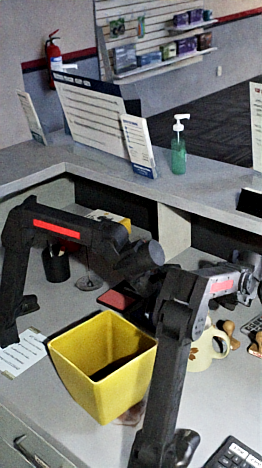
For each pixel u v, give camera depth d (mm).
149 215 2070
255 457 1141
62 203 2310
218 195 1664
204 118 6651
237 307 1627
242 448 1161
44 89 5251
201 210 1626
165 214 1794
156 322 1020
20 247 1317
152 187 1746
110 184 1870
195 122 6528
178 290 1043
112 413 1243
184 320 985
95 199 2259
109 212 2222
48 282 1801
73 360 1326
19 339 1532
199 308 983
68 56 5357
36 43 5047
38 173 1923
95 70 5664
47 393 1357
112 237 1209
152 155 1750
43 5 4996
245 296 1268
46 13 5041
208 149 5670
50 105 5357
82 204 2327
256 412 1272
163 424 1017
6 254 1360
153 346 1236
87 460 1180
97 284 1740
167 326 1005
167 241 1847
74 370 1194
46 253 1812
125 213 2158
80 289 1716
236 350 1460
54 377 1405
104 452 1195
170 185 1752
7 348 1516
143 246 1212
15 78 4991
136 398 1292
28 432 1330
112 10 5589
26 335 1561
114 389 1193
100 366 1384
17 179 1866
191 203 1643
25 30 4927
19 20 4856
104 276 1815
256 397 1312
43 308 1673
